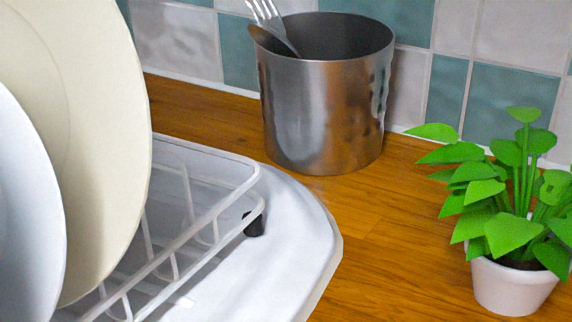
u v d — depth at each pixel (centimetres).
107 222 34.7
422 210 53.9
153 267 40.2
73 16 32.7
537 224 38.9
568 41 51.9
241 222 48.1
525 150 42.1
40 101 36.7
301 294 45.2
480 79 57.2
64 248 31.3
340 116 53.9
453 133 40.8
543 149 42.1
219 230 50.8
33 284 33.2
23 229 33.4
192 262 47.9
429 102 60.9
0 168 33.7
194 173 53.4
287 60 51.2
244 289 45.1
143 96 31.4
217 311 43.8
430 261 49.0
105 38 31.8
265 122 58.9
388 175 58.0
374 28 57.6
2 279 34.9
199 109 67.9
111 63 32.1
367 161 58.5
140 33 72.8
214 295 45.1
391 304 45.5
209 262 47.9
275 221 51.2
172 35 70.8
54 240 31.8
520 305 43.3
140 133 32.1
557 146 57.5
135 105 31.8
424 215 53.4
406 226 52.3
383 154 60.7
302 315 44.5
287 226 49.9
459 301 45.7
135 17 71.8
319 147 55.8
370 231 51.9
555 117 56.3
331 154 56.3
